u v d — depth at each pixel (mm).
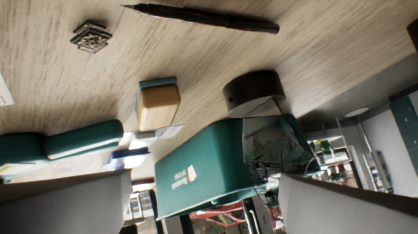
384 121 6419
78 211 88
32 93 412
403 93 5648
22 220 66
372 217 72
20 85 387
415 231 60
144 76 448
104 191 103
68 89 427
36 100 432
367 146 6745
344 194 83
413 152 5516
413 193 6037
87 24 308
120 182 114
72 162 743
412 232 61
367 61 620
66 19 303
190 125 710
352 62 605
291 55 507
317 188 97
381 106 6447
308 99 757
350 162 6710
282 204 126
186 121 677
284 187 124
